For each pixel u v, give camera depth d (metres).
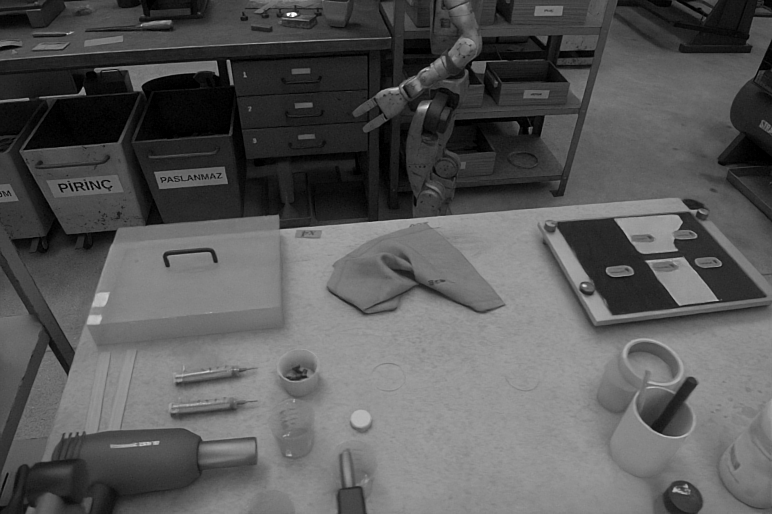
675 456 0.711
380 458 0.705
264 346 0.841
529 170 2.512
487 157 2.406
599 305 0.873
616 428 0.720
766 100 2.533
